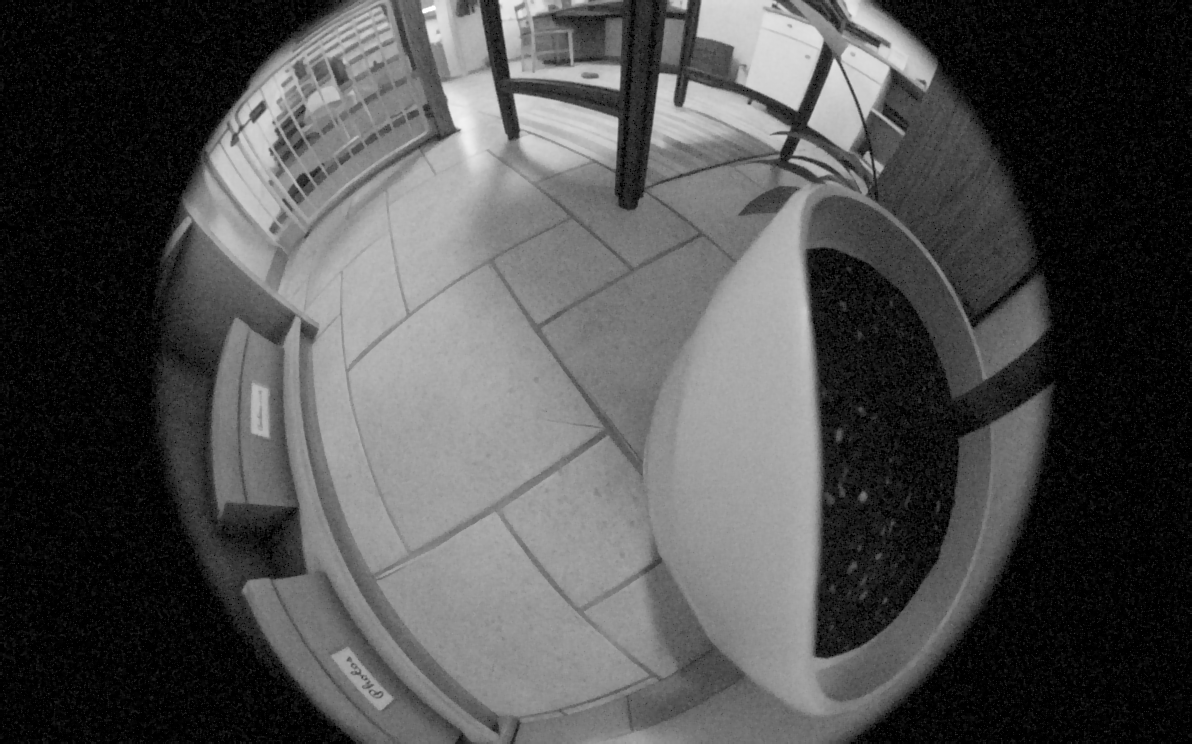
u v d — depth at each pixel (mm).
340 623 96
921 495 59
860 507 65
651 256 406
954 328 73
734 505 51
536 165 521
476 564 246
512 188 484
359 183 622
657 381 333
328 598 112
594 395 326
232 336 114
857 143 658
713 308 99
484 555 251
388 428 303
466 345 349
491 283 387
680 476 83
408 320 366
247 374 146
